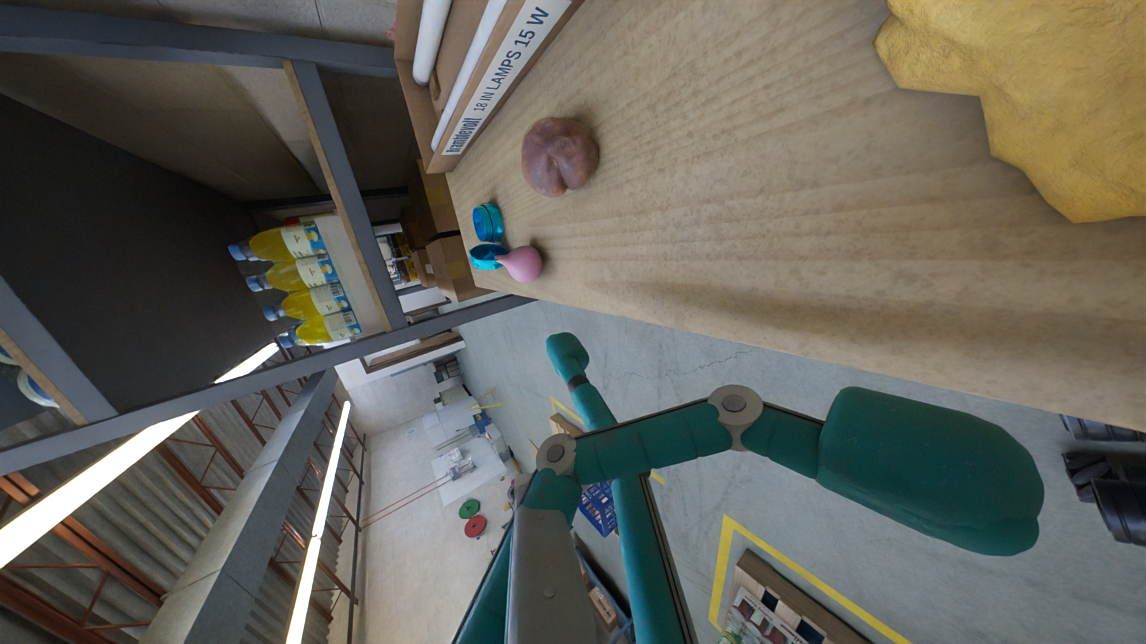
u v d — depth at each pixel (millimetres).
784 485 1063
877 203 90
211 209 861
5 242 318
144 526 2122
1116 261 58
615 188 188
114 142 576
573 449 77
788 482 1044
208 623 1623
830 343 116
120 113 498
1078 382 67
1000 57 54
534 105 226
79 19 296
